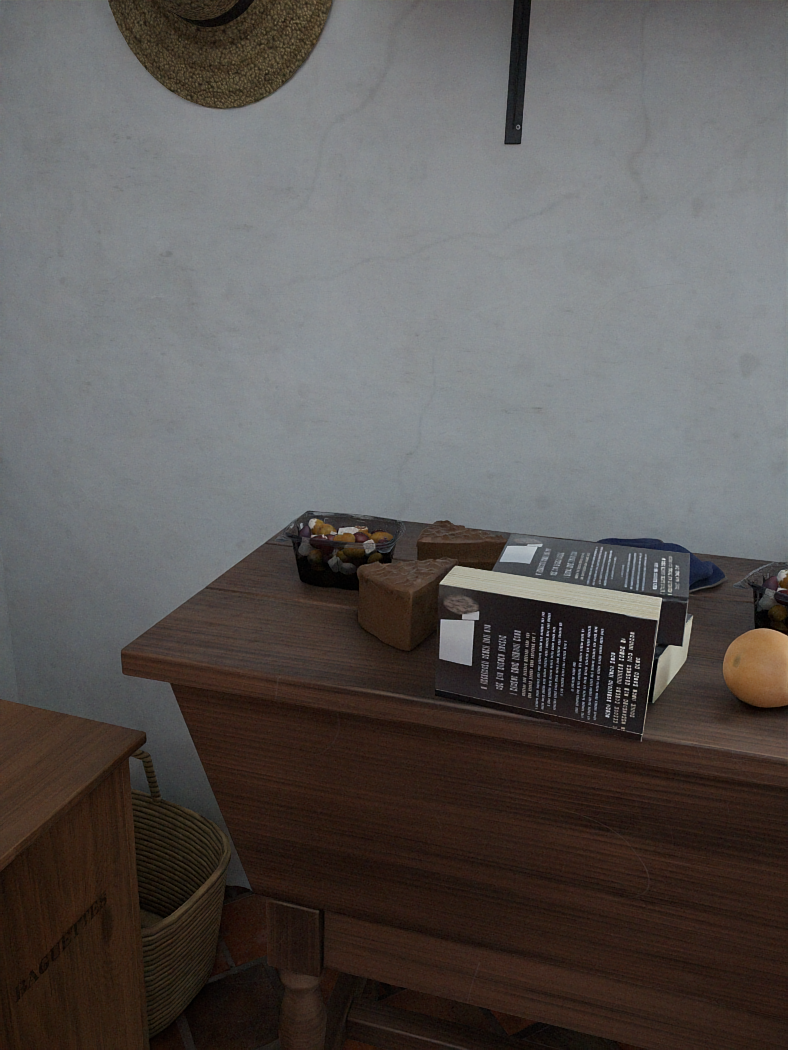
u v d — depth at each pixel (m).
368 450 1.266
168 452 1.359
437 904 0.847
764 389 1.095
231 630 0.818
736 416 1.114
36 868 0.842
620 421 1.156
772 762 0.635
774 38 0.985
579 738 0.672
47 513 1.458
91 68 1.213
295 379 1.265
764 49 0.990
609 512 1.195
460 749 0.740
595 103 1.054
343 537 0.933
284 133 1.166
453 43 1.078
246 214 1.213
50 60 1.226
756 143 1.020
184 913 1.205
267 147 1.178
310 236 1.198
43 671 1.563
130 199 1.254
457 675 0.689
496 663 0.671
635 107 1.043
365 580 0.808
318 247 1.199
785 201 1.029
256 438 1.310
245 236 1.223
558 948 0.829
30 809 0.826
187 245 1.251
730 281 1.070
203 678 0.754
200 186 1.220
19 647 1.562
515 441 1.202
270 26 1.114
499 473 1.222
